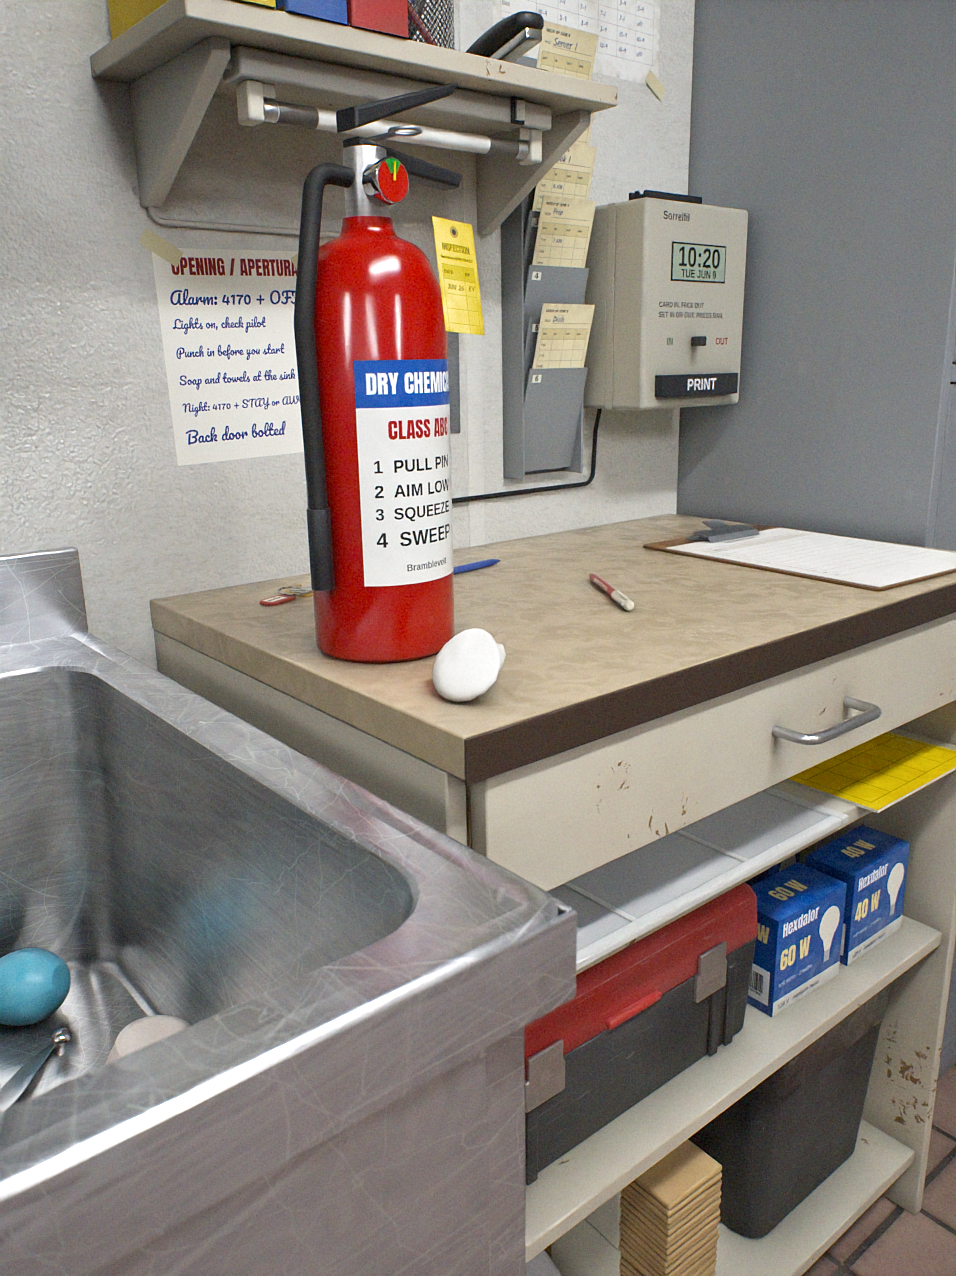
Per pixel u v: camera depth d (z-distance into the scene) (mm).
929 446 1155
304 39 763
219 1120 343
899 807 1236
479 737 609
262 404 1010
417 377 703
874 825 1268
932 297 1121
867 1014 1205
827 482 1264
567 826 689
